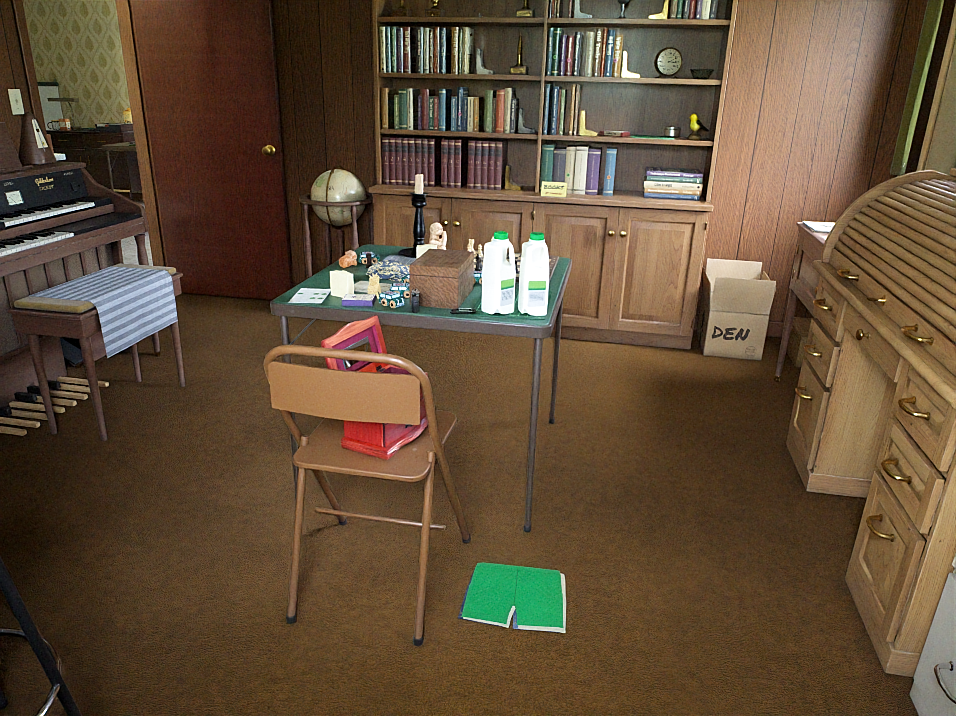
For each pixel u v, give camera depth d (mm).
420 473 1708
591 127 3863
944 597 1544
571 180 3762
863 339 2078
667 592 2001
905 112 3405
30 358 3042
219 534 2209
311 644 1788
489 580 2021
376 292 2178
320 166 4264
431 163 3870
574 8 3493
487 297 2034
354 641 1801
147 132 4305
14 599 1259
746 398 3260
